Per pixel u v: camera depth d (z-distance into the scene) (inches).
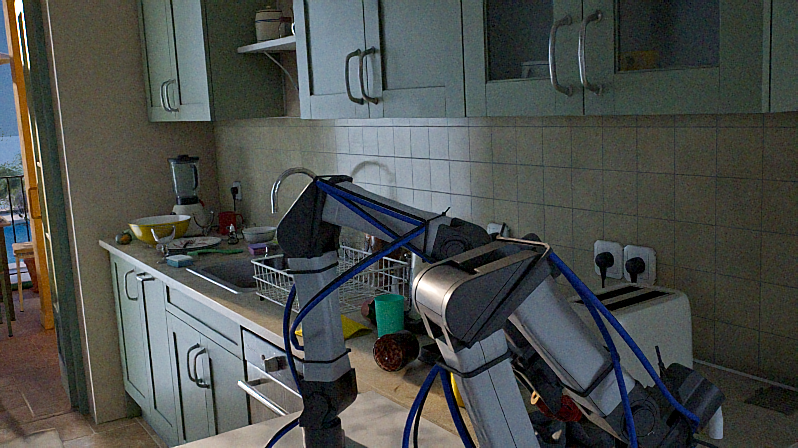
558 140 76.10
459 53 67.02
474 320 29.65
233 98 122.09
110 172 147.12
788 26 45.11
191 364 112.79
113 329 150.38
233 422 100.39
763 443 50.33
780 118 56.95
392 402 58.51
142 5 143.74
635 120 67.98
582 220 74.78
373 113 80.06
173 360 119.42
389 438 52.33
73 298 152.38
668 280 67.20
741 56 45.22
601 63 54.03
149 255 127.29
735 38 45.39
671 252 66.56
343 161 112.87
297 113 124.34
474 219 88.83
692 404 35.12
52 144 147.49
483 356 30.62
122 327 146.93
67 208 147.68
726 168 61.15
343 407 47.60
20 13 154.69
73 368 158.37
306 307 41.47
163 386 127.67
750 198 59.76
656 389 35.92
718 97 46.81
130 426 148.58
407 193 99.80
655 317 54.72
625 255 70.35
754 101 44.90
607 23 53.14
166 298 118.29
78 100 142.75
